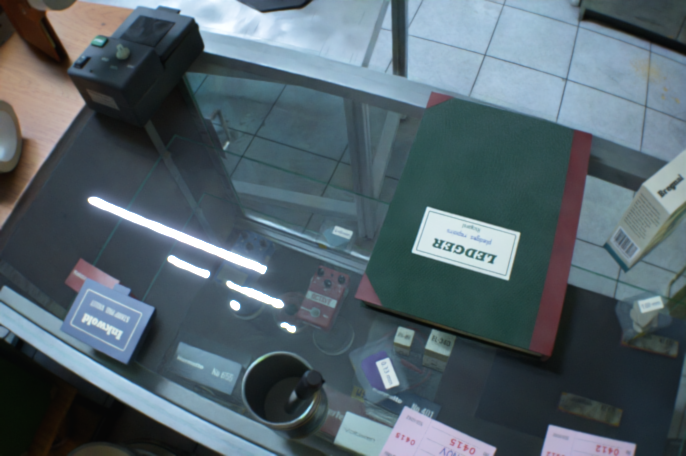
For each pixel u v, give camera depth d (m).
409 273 0.628
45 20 0.822
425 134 0.716
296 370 0.578
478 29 2.064
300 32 1.132
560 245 0.626
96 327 0.637
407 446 0.561
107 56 0.749
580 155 0.681
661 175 0.526
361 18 1.136
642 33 1.992
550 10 2.094
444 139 0.709
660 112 1.819
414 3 2.160
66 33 0.930
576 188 0.659
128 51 0.741
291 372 0.587
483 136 0.707
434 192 0.674
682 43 1.922
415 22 2.106
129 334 0.630
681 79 1.885
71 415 1.379
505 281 0.613
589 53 1.970
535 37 2.025
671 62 1.928
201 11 1.198
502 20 2.080
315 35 1.123
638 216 0.554
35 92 0.865
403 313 0.621
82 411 1.394
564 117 1.838
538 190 0.663
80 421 1.381
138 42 0.786
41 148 0.802
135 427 1.470
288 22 1.150
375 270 0.634
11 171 0.788
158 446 1.228
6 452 1.058
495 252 0.630
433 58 2.008
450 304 0.607
